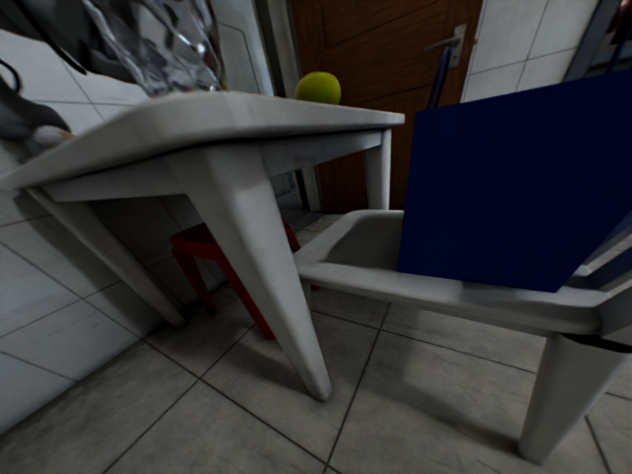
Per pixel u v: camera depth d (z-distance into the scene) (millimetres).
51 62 505
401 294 275
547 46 897
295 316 299
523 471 362
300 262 388
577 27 839
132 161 214
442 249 261
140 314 781
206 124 124
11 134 384
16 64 467
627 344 184
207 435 483
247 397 545
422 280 289
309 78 282
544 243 209
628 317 176
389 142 573
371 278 311
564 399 249
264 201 206
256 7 1242
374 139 506
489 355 546
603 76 134
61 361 627
